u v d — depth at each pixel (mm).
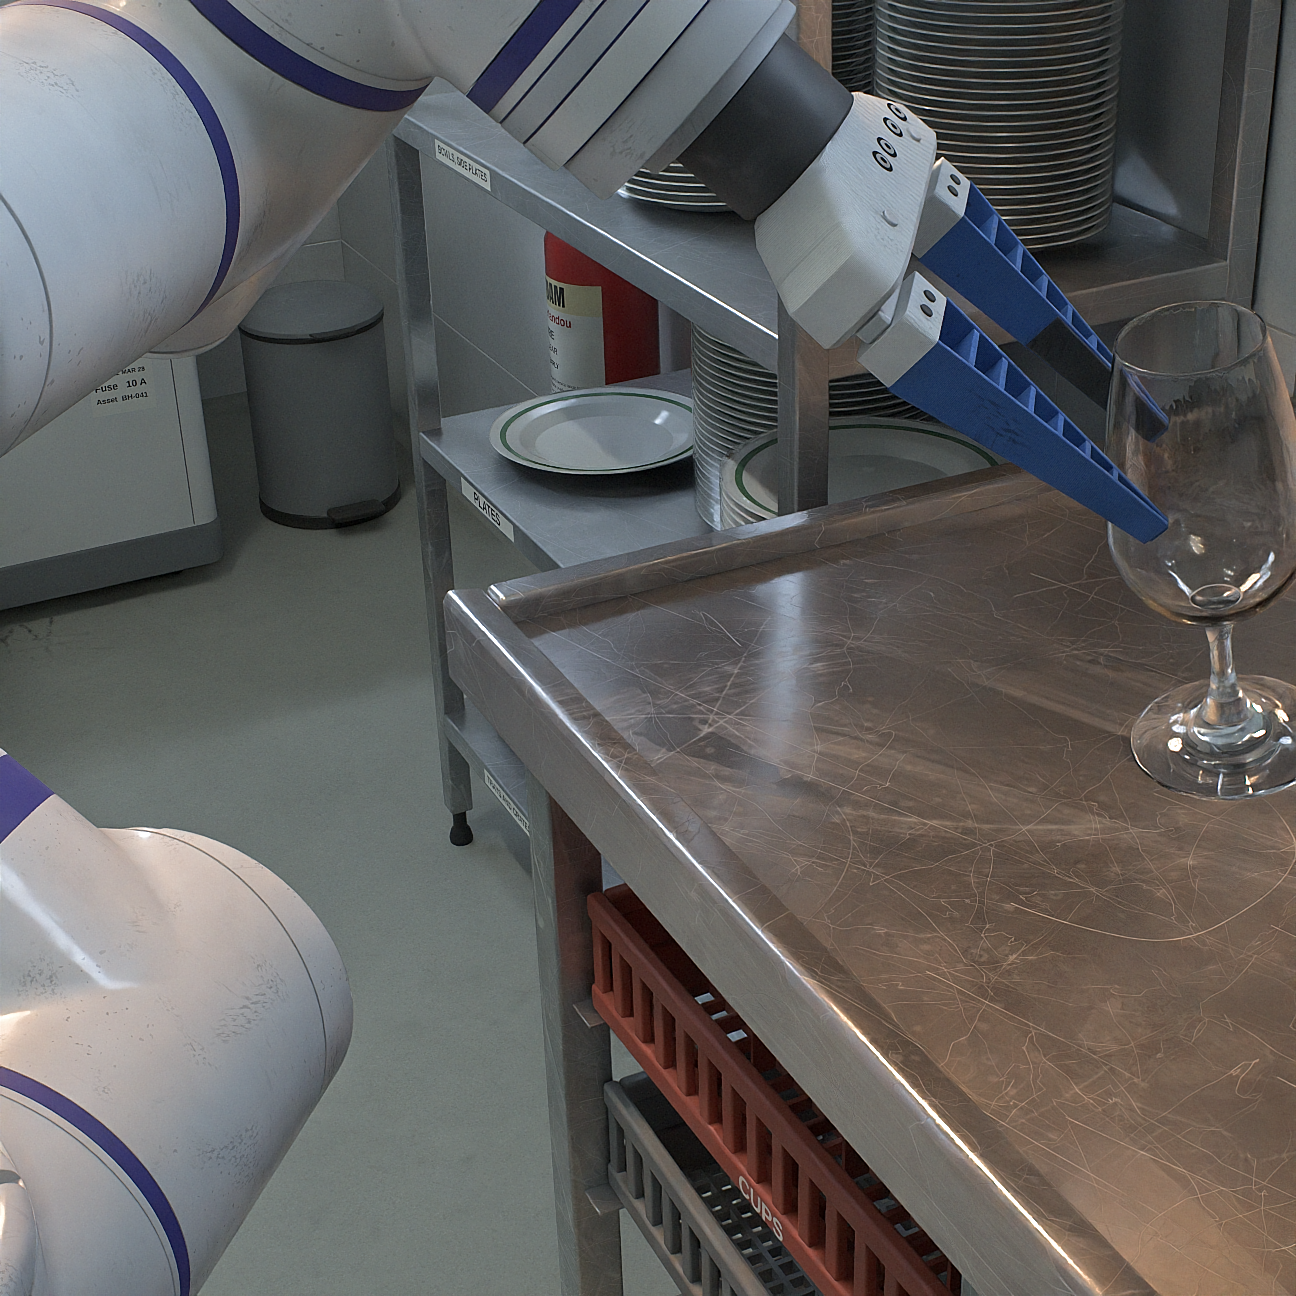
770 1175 1318
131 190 519
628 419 2425
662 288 1725
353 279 4063
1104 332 1919
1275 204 1672
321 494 3559
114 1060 782
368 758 2905
